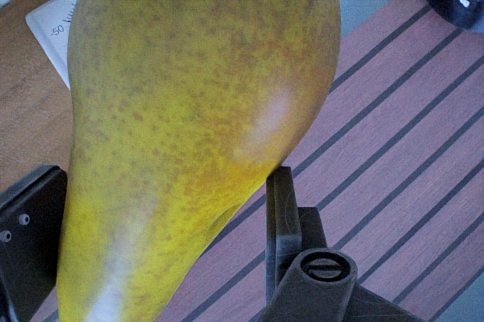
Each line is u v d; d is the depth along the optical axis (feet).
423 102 0.999
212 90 0.256
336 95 0.979
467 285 0.964
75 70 0.280
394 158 0.978
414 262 0.957
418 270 0.956
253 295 0.915
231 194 0.312
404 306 0.945
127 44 0.251
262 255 0.926
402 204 0.968
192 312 0.899
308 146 0.960
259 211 0.935
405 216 0.966
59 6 0.855
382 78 0.995
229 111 0.265
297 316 0.196
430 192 0.978
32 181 0.332
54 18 0.851
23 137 0.915
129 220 0.292
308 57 0.277
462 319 0.959
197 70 0.250
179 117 0.262
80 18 0.270
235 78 0.256
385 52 1.003
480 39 1.033
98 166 0.286
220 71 0.252
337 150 0.966
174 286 0.350
